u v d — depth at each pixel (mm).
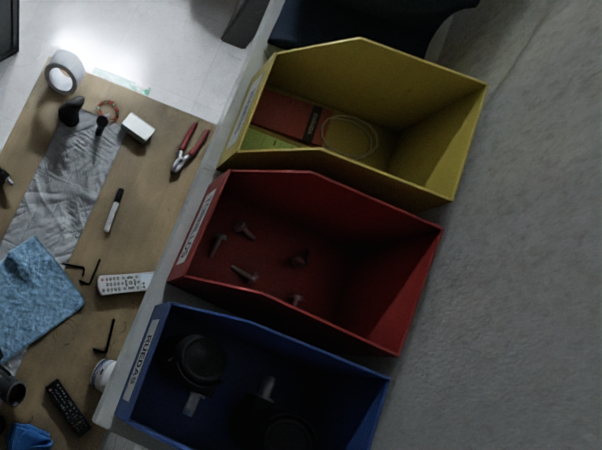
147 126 1010
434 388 293
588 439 209
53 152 1024
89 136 1029
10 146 1029
